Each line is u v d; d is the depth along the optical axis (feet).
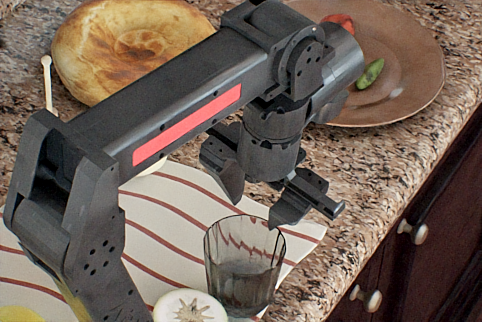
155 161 3.711
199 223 5.370
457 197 7.318
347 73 4.221
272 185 4.393
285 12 3.957
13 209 3.682
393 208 5.527
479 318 9.022
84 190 3.492
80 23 5.961
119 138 3.568
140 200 5.441
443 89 6.033
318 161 5.661
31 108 5.803
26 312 4.659
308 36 3.962
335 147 5.727
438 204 6.966
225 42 3.872
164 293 5.103
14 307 4.675
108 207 3.554
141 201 5.438
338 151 5.710
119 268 3.849
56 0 6.347
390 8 6.315
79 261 3.581
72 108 5.816
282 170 4.335
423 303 7.600
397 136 5.796
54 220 3.613
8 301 5.034
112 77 5.768
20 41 6.119
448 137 5.874
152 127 3.624
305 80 4.005
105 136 3.569
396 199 5.553
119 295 3.923
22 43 6.110
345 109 5.838
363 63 4.261
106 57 5.843
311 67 3.993
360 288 6.192
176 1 6.142
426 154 5.744
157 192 5.480
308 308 5.096
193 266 5.207
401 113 5.798
